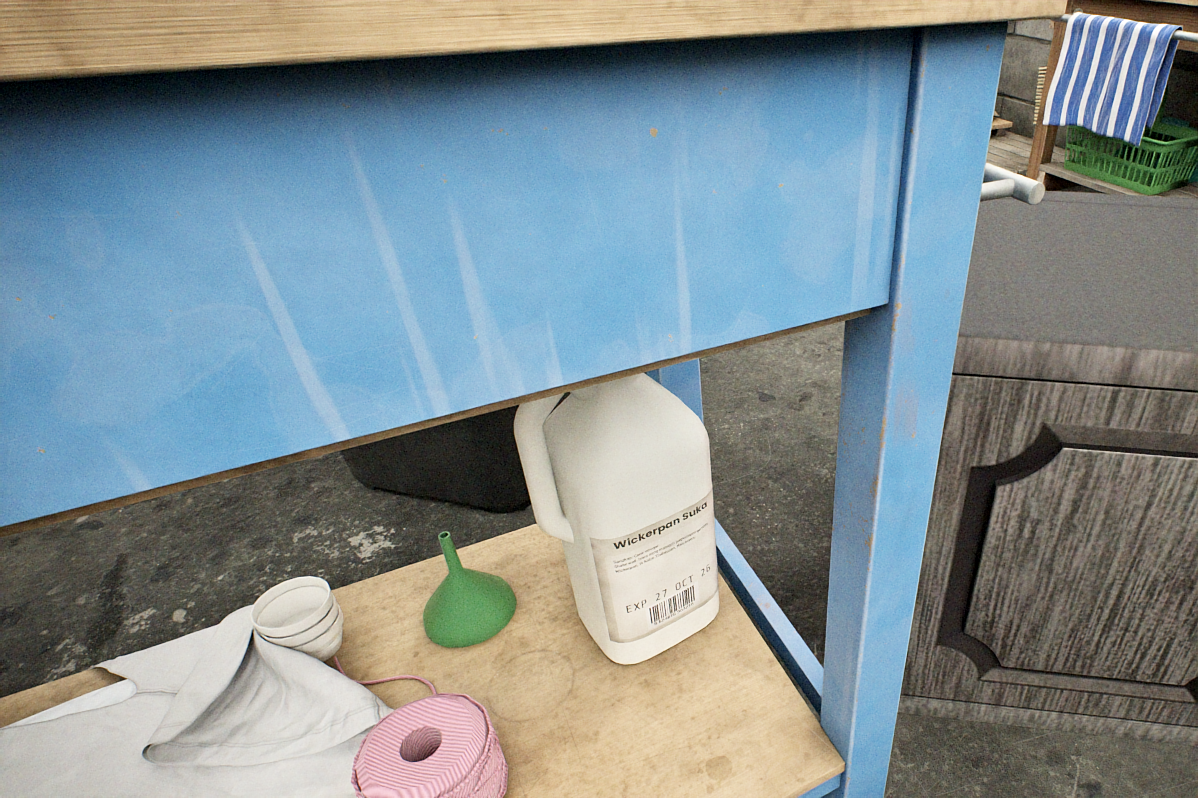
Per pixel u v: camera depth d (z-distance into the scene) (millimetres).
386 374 256
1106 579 693
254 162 208
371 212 229
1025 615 733
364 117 215
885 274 348
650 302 293
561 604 717
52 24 161
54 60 164
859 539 457
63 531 1074
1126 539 663
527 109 236
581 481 540
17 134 182
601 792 565
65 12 162
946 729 834
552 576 747
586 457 539
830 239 322
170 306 215
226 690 627
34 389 209
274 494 1148
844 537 475
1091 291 634
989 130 328
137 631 929
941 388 403
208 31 174
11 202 188
